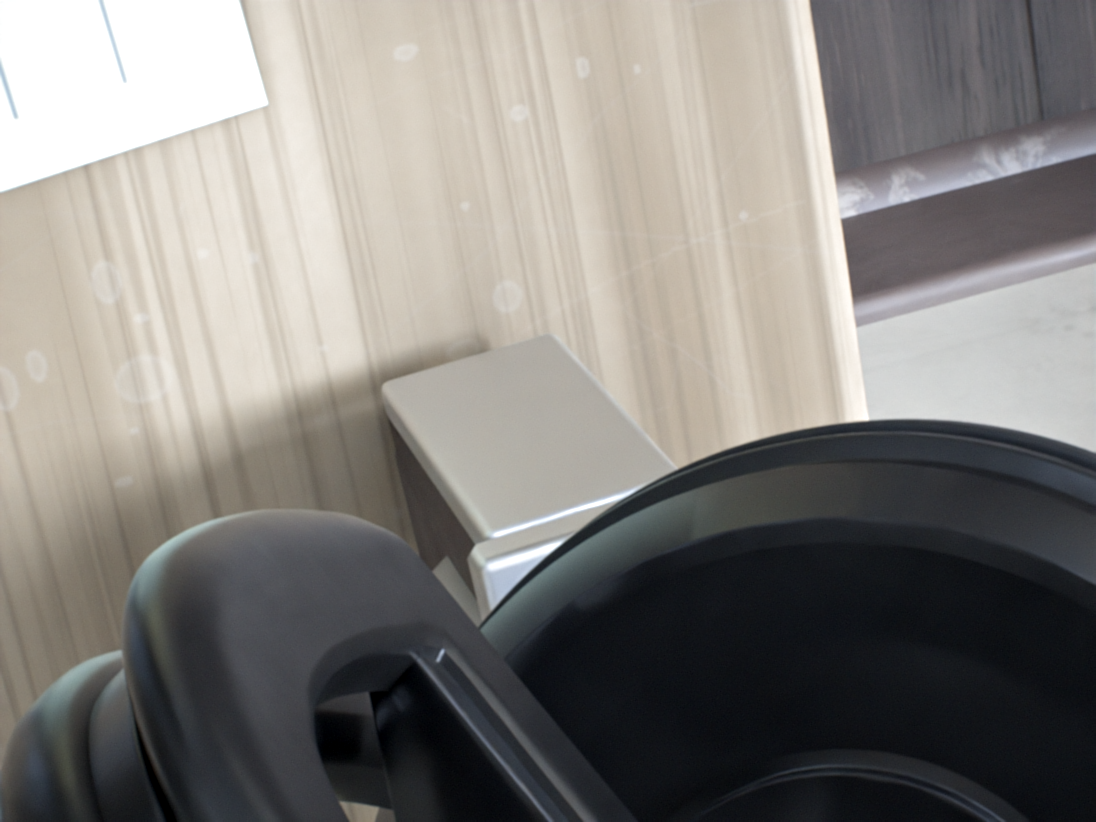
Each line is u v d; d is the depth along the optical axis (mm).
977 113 1137
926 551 133
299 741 100
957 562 132
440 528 262
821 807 134
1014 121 1143
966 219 1096
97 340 271
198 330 274
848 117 1122
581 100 276
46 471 274
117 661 109
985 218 1094
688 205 283
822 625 135
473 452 254
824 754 135
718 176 283
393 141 273
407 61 270
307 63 268
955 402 965
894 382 990
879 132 1128
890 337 1027
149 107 264
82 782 99
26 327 269
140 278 270
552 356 271
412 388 270
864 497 135
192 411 276
